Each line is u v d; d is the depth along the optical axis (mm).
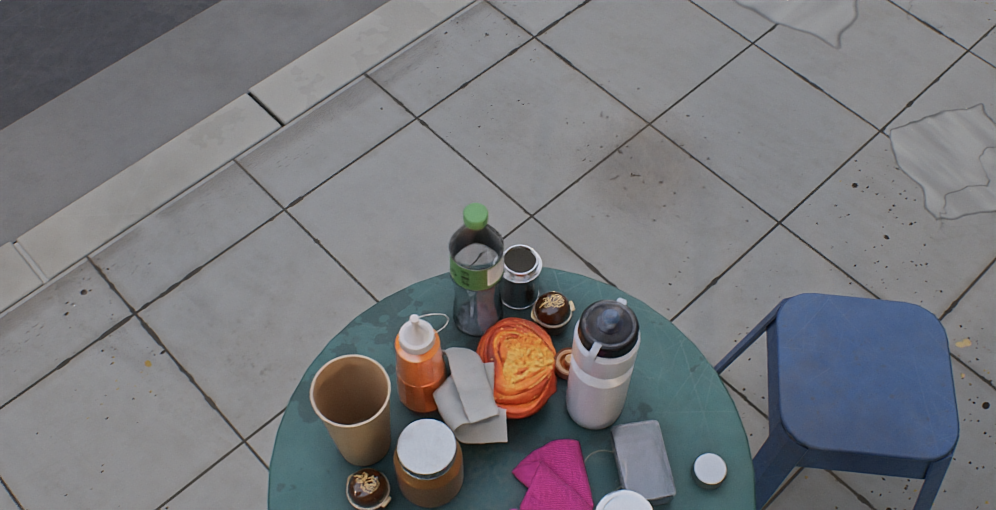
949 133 2504
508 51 2636
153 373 2125
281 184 2395
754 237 2329
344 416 1262
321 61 2605
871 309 1710
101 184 2389
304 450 1274
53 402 2086
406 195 2382
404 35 2658
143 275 2255
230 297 2227
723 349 2172
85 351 2151
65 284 2240
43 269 2258
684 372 1339
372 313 1382
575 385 1215
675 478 1259
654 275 2271
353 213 2352
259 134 2474
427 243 2310
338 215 2349
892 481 2015
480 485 1252
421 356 1188
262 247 2299
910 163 2451
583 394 1213
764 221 2354
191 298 2224
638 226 2342
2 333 2171
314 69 2590
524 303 1376
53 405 2082
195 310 2208
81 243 2296
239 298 2226
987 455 2046
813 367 1650
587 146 2468
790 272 2279
